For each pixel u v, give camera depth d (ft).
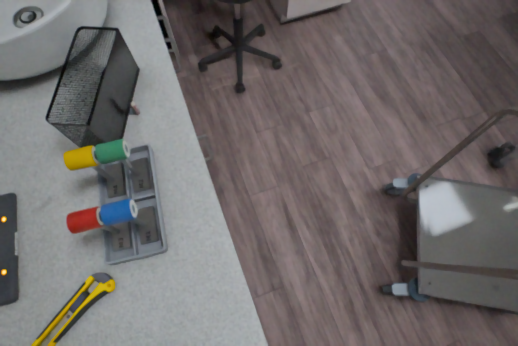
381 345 4.146
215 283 1.650
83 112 2.018
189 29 6.070
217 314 1.597
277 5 5.984
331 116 5.383
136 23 2.286
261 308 4.307
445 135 5.260
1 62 1.765
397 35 6.030
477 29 6.088
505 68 5.756
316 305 4.321
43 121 1.994
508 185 4.946
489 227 4.066
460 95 5.545
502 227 4.066
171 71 2.132
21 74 1.915
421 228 4.060
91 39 1.885
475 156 5.123
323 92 5.556
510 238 4.016
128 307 1.608
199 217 1.776
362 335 4.188
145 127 1.979
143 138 1.951
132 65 2.018
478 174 5.011
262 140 5.218
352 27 6.097
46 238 1.732
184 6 6.286
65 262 1.686
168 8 6.267
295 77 5.669
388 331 4.205
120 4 2.354
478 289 3.797
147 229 1.712
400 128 5.305
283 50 5.889
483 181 4.969
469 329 4.216
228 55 5.844
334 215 4.771
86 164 1.468
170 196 1.819
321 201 4.849
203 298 1.624
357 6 6.296
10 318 1.589
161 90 2.078
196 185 1.843
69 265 1.681
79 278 1.657
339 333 4.197
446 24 6.133
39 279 1.655
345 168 5.043
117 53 1.803
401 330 4.210
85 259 1.692
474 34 6.043
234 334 1.564
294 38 5.993
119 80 1.852
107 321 1.584
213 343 1.550
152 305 1.611
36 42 1.748
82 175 1.864
